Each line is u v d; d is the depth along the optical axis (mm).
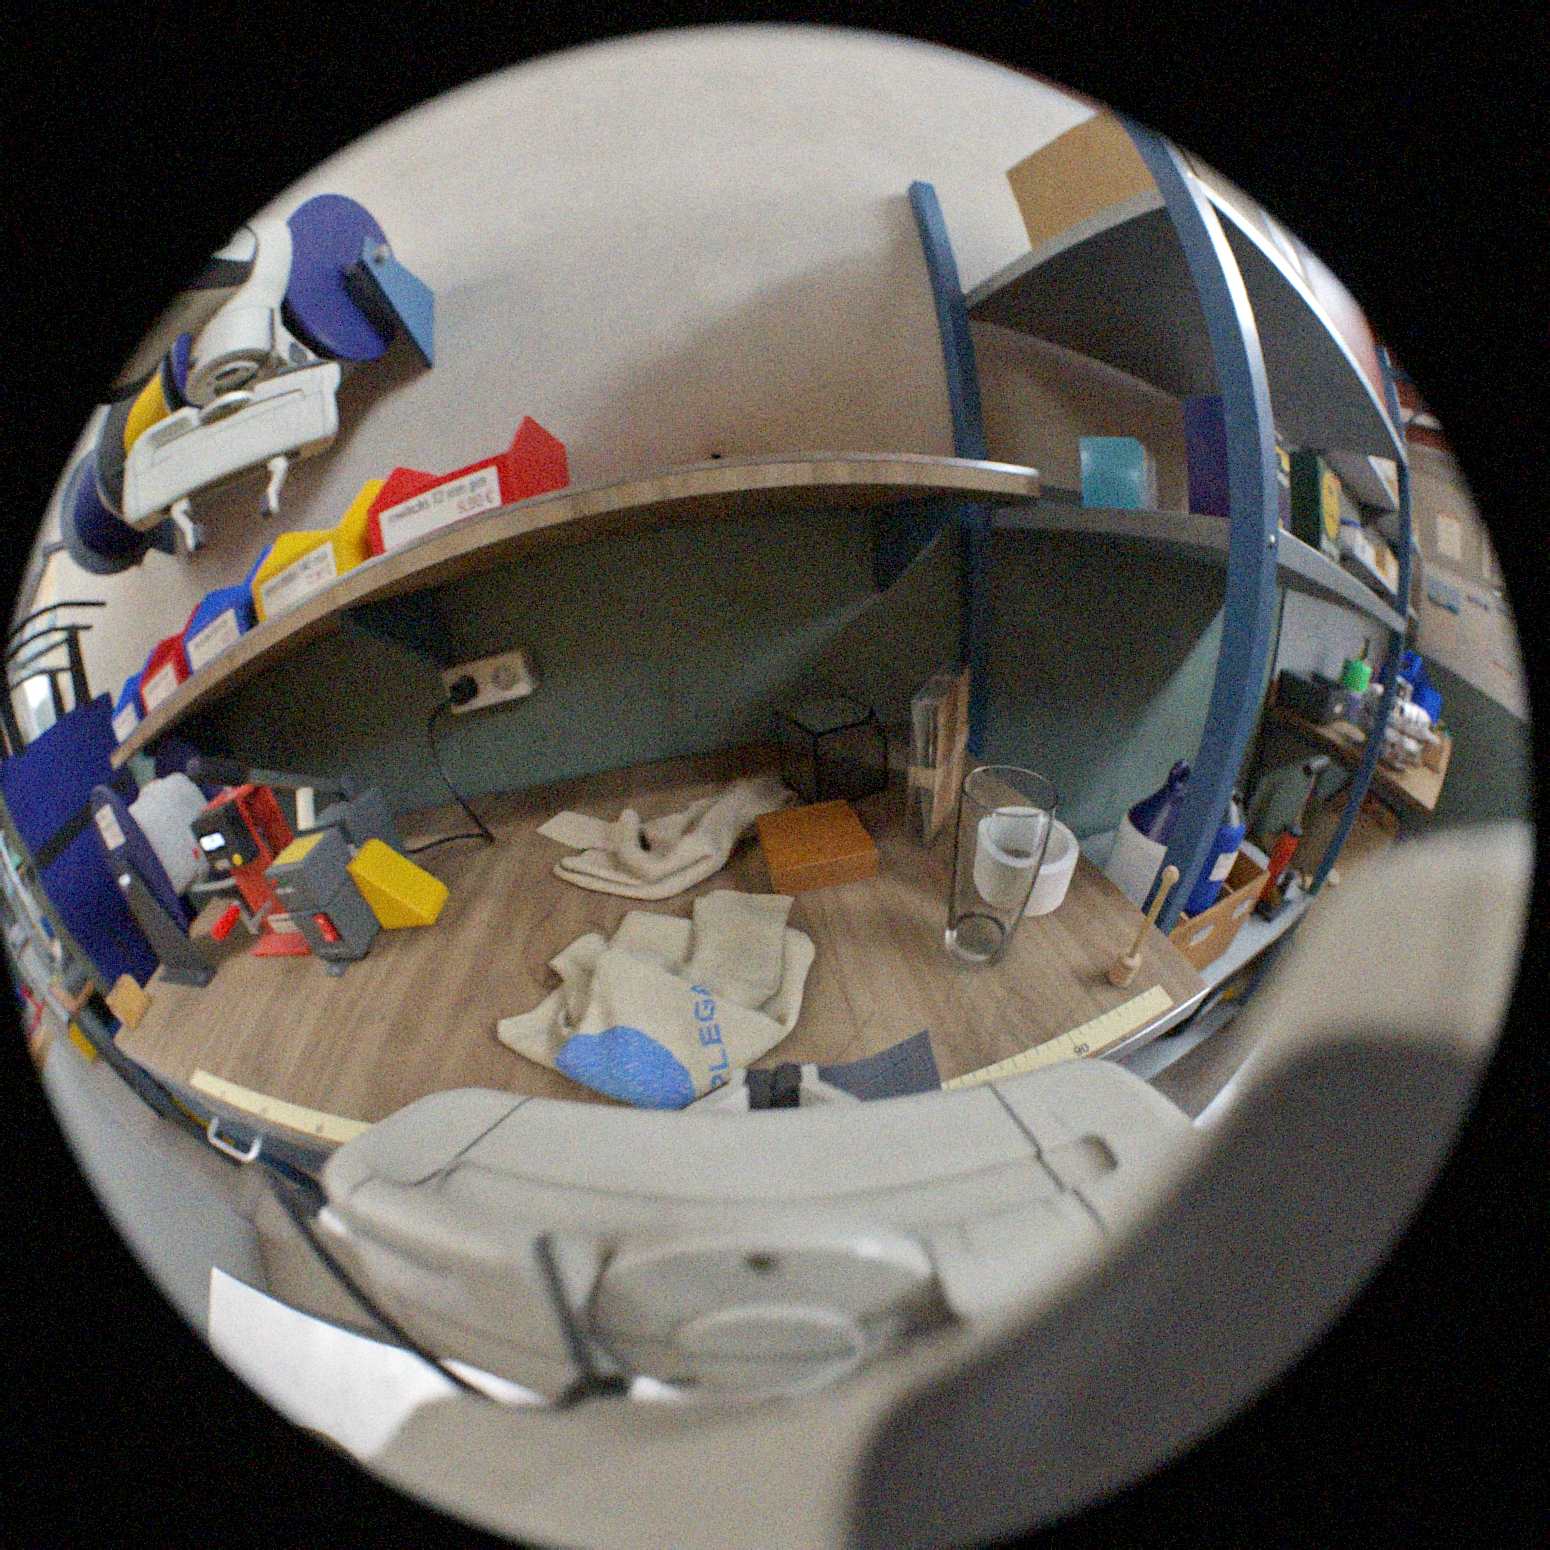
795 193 285
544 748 689
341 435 365
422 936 414
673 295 382
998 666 733
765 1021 287
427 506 299
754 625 650
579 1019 306
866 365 469
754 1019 288
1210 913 466
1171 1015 243
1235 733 251
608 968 313
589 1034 281
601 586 588
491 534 315
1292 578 253
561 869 474
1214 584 686
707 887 454
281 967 358
